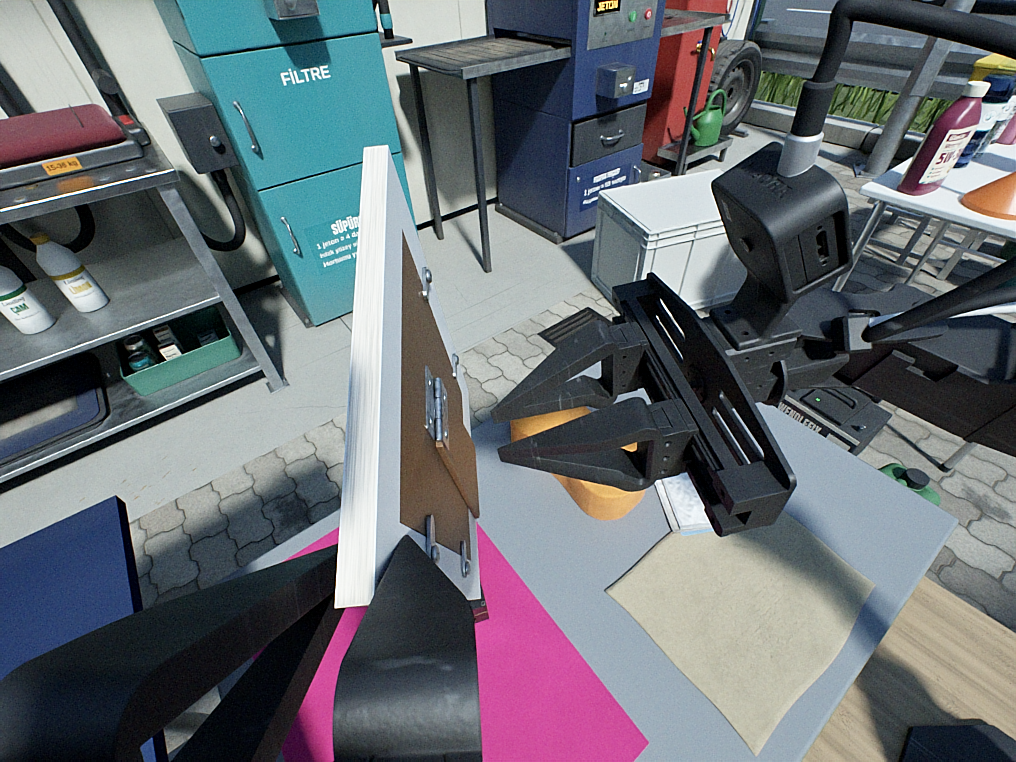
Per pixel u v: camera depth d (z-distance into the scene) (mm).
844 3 126
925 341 217
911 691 522
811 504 632
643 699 480
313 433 1560
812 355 228
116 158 1200
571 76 1887
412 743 59
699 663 499
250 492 1402
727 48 3067
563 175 2187
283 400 1678
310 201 1679
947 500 1295
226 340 1608
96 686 61
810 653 502
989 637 558
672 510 628
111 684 61
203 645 73
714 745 451
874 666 541
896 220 2474
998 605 1096
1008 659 541
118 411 1503
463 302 2079
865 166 2919
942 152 1045
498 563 589
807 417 1347
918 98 2581
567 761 447
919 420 1501
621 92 1931
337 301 1967
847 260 168
